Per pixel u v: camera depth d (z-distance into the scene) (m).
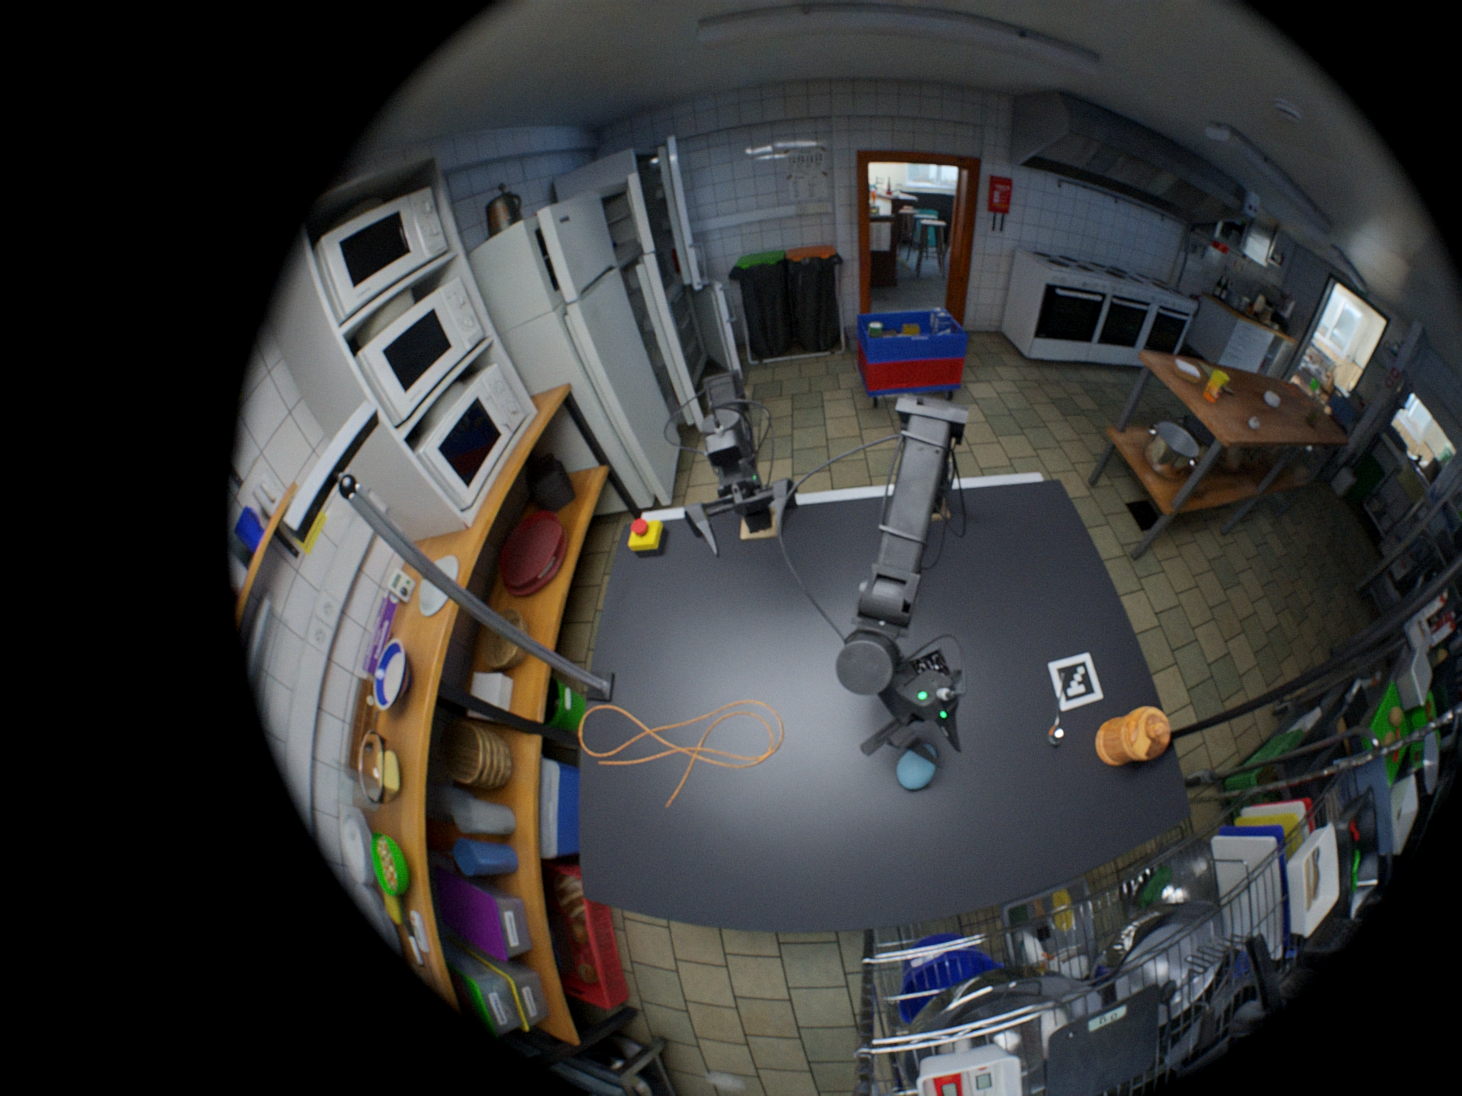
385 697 0.339
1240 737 1.030
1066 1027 0.140
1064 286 2.323
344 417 0.303
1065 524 0.850
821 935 0.762
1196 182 1.365
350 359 0.240
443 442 0.619
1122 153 1.586
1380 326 1.940
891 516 0.450
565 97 0.609
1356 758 0.246
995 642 0.679
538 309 0.932
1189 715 1.156
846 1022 0.508
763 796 0.508
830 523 0.857
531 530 1.233
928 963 0.495
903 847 0.458
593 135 1.250
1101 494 1.952
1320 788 0.381
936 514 0.856
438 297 0.491
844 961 0.694
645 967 0.561
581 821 0.427
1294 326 2.538
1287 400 1.297
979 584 0.757
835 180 2.081
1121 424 1.641
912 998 0.470
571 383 1.212
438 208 0.360
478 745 0.628
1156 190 1.877
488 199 0.738
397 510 0.582
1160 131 1.189
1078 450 2.184
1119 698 0.587
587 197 0.906
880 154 1.936
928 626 0.704
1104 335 2.705
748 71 1.088
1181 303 2.379
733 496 0.531
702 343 2.752
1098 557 0.790
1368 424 1.467
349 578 0.372
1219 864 0.425
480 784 0.552
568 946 0.504
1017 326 2.899
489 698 0.762
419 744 0.343
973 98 1.559
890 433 2.252
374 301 0.263
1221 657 1.295
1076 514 0.869
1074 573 0.766
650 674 0.630
